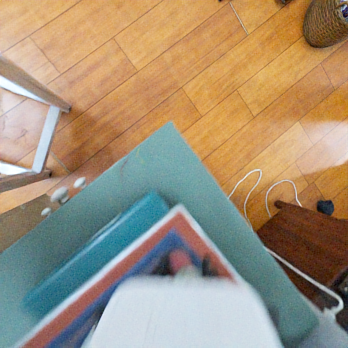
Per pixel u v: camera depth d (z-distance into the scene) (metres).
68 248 0.317
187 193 0.347
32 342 0.225
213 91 1.157
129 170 0.324
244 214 1.272
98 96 1.040
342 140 1.362
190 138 1.157
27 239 0.304
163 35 1.074
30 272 0.310
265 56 1.198
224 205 0.363
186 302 0.129
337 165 1.374
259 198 1.282
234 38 1.151
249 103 1.207
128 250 0.245
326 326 0.439
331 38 1.145
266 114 1.236
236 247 0.376
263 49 1.191
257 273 0.390
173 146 0.334
